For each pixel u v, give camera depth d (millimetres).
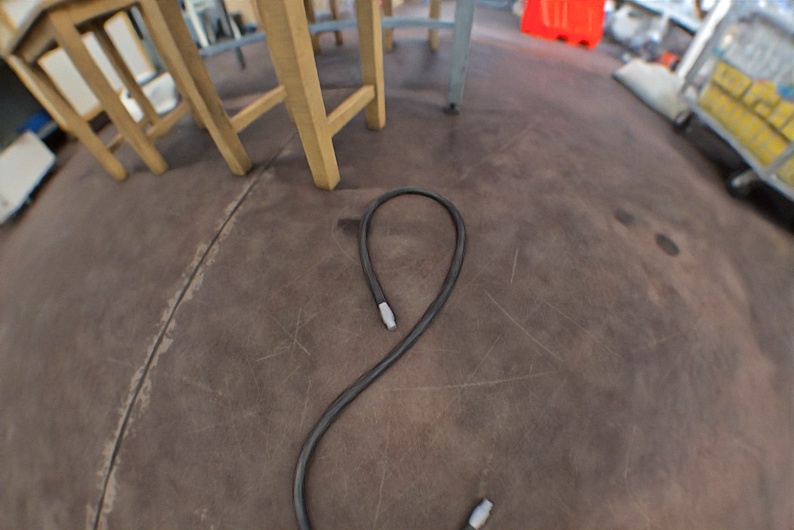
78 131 350
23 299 314
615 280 317
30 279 347
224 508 186
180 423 227
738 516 121
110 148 458
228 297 314
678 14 1507
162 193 455
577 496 187
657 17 1747
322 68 836
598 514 173
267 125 573
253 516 185
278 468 213
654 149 560
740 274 317
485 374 261
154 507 173
